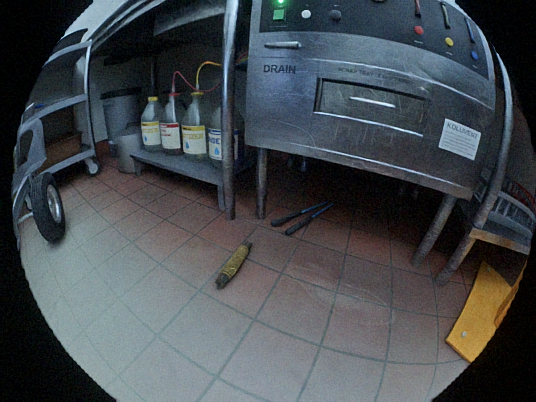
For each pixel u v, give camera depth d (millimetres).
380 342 335
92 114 1068
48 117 696
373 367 283
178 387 227
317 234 675
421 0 222
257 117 535
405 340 327
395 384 230
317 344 345
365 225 735
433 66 301
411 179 429
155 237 587
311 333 368
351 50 368
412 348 303
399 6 264
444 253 585
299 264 550
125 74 1204
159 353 283
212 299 427
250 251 583
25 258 270
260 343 344
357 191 994
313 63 416
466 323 298
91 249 480
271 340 351
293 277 508
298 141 516
